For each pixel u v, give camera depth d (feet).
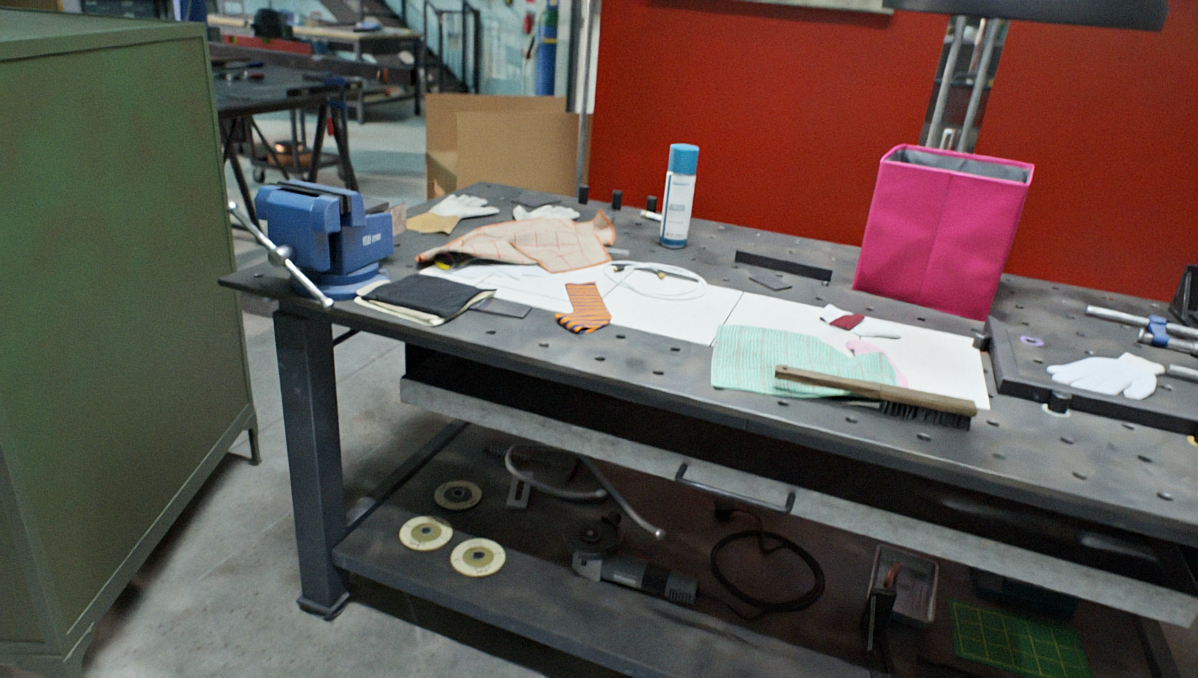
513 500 6.261
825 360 4.161
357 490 7.367
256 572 6.275
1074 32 7.736
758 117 9.171
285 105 11.108
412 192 17.654
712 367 4.035
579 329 4.350
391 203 4.962
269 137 22.001
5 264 3.983
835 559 5.966
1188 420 3.759
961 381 4.128
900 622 5.401
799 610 5.430
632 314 4.622
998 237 4.794
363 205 4.381
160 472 5.717
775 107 9.058
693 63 9.219
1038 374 4.315
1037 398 3.984
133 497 5.363
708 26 9.002
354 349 10.100
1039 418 3.826
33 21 5.080
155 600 5.922
